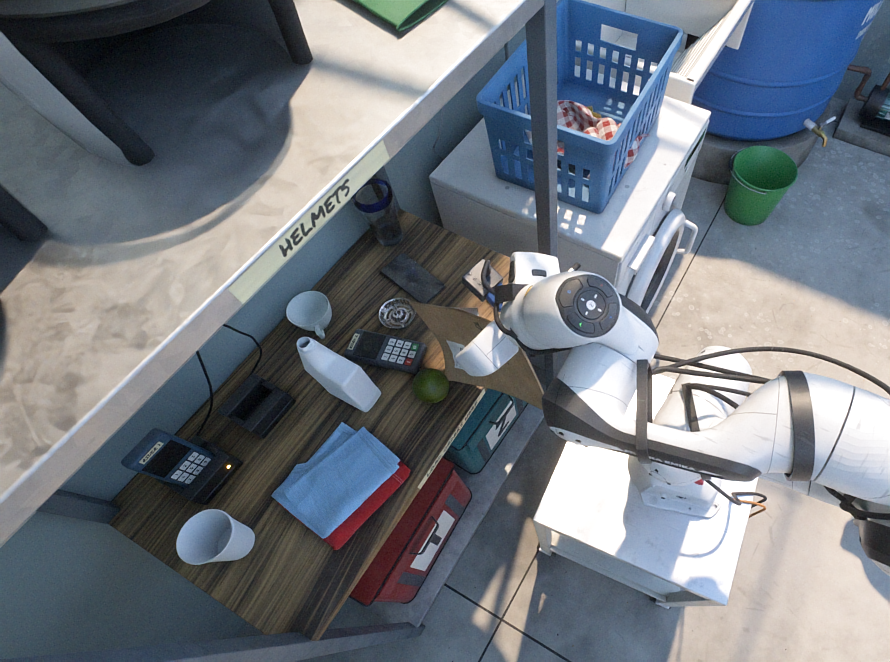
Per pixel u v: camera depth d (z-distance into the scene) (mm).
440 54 531
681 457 524
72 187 438
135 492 945
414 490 954
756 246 2257
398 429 1008
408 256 1208
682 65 1725
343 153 461
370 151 467
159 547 901
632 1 1873
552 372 1595
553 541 1462
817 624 1565
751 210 2210
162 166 451
